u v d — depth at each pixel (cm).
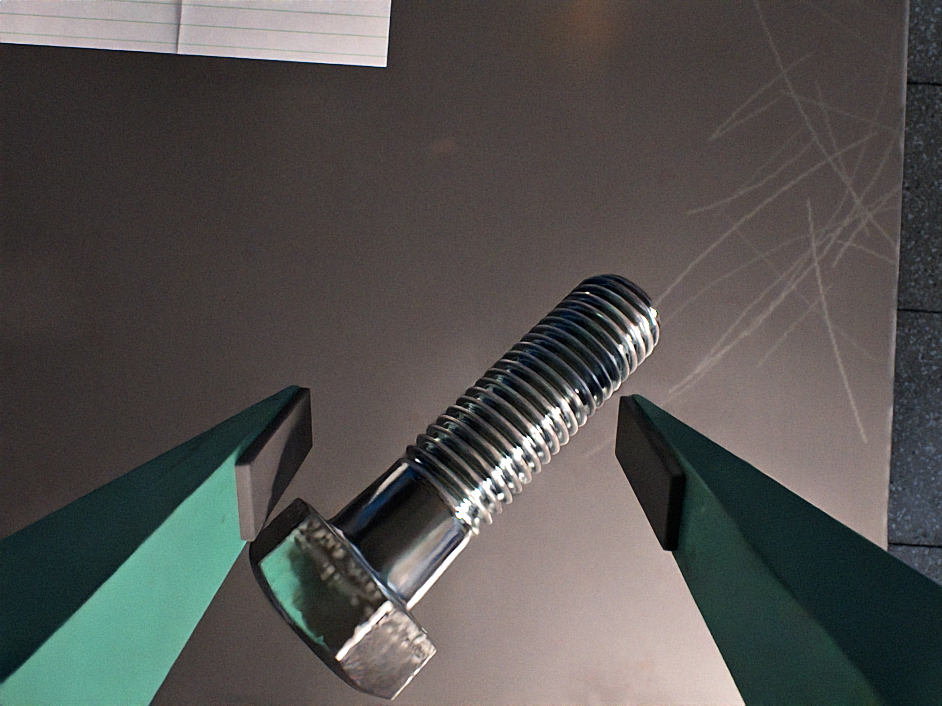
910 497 105.5
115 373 23.0
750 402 22.8
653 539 22.6
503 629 22.5
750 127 23.2
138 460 22.9
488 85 23.3
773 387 22.8
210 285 23.1
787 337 22.9
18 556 5.8
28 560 5.7
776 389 22.8
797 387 22.8
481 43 23.4
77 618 5.1
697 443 9.1
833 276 23.0
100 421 22.9
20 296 23.1
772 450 22.7
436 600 22.6
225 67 23.4
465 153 23.2
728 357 22.9
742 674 6.5
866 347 22.9
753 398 22.8
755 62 23.3
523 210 23.1
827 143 23.2
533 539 22.7
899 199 23.1
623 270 23.0
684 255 23.0
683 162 23.2
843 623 5.1
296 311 23.1
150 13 23.4
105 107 23.4
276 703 22.5
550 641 22.5
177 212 23.2
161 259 23.2
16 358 23.1
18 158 23.4
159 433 22.9
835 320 22.9
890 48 23.3
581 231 23.1
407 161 23.3
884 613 5.3
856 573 5.9
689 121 23.2
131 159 23.3
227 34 23.4
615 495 22.7
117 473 22.9
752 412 22.8
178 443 22.9
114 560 5.8
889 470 22.7
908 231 107.3
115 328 23.1
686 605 22.5
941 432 105.9
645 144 23.2
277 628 22.6
